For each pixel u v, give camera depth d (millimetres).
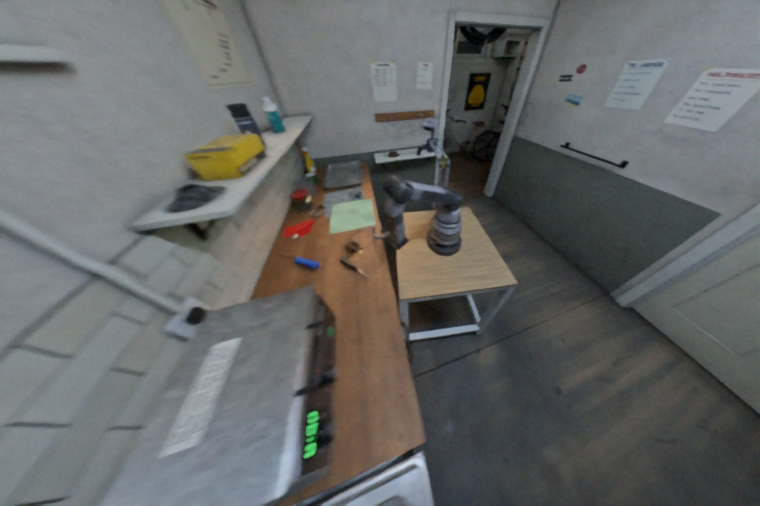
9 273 247
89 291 315
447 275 870
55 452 248
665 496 751
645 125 1145
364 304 687
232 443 274
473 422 954
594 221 1511
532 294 1513
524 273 1673
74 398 276
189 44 630
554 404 999
